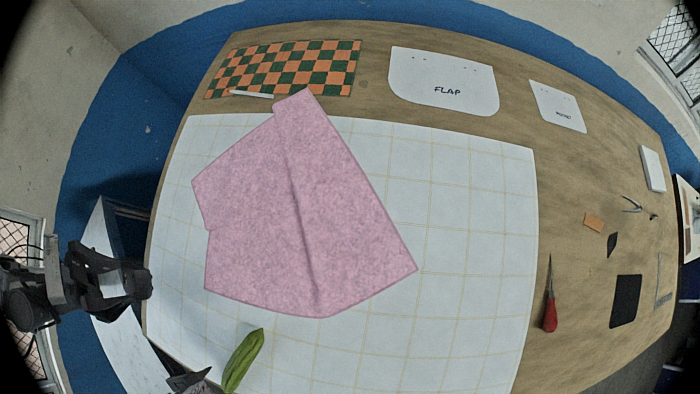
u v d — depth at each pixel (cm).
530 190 31.7
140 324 29.9
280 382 25.5
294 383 25.4
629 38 18.4
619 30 19.2
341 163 34.8
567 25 29.7
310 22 47.0
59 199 32.8
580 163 32.3
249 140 37.2
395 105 37.6
